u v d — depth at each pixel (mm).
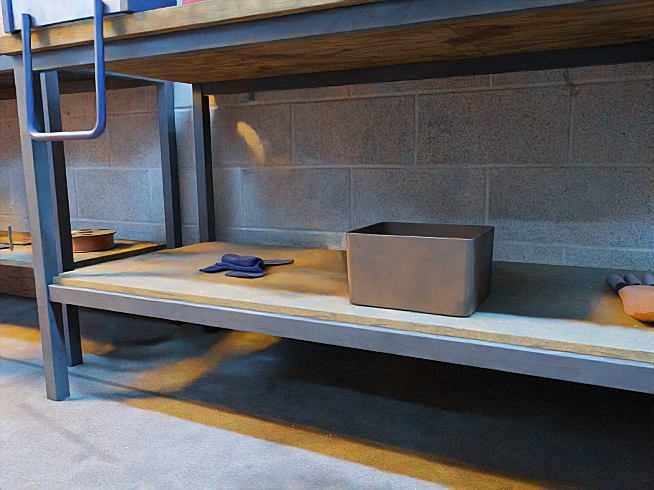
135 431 1261
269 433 1242
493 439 1201
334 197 1748
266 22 992
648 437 1200
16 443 1215
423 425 1268
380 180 1669
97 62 1114
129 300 1254
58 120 1566
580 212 1435
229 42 1033
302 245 1826
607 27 1111
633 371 807
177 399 1425
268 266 1476
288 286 1245
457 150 1554
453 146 1557
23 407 1392
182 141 1988
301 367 1628
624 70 1345
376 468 1097
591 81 1382
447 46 1281
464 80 1517
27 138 1321
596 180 1407
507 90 1471
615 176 1387
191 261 1564
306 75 1656
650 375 798
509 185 1504
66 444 1208
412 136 1606
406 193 1639
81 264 1710
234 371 1605
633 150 1361
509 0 808
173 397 1437
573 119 1412
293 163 1799
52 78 1542
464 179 1556
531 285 1219
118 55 1161
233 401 1408
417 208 1630
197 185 1897
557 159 1441
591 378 834
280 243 1865
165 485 1051
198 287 1249
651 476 1056
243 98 1803
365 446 1180
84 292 1318
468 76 1511
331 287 1229
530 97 1448
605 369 824
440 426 1262
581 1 768
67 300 1350
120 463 1129
